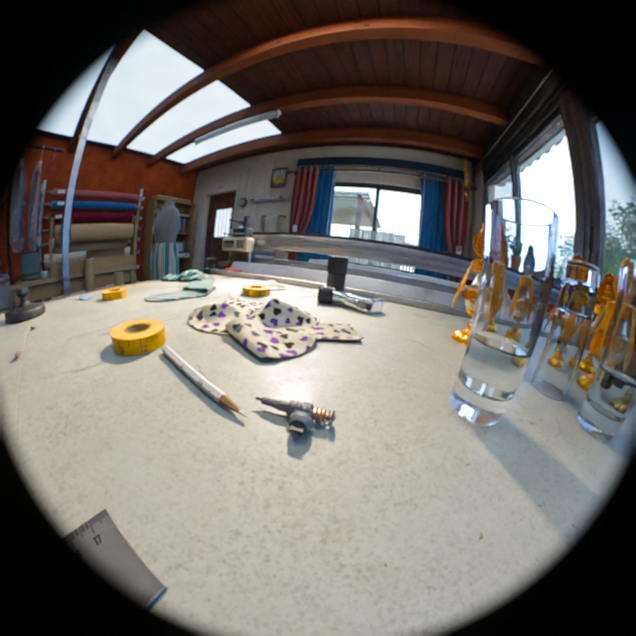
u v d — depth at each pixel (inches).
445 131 55.31
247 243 30.90
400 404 5.50
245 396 5.14
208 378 5.56
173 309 11.19
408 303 21.80
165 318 9.55
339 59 29.98
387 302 21.94
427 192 77.70
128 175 72.95
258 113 54.96
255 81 39.78
